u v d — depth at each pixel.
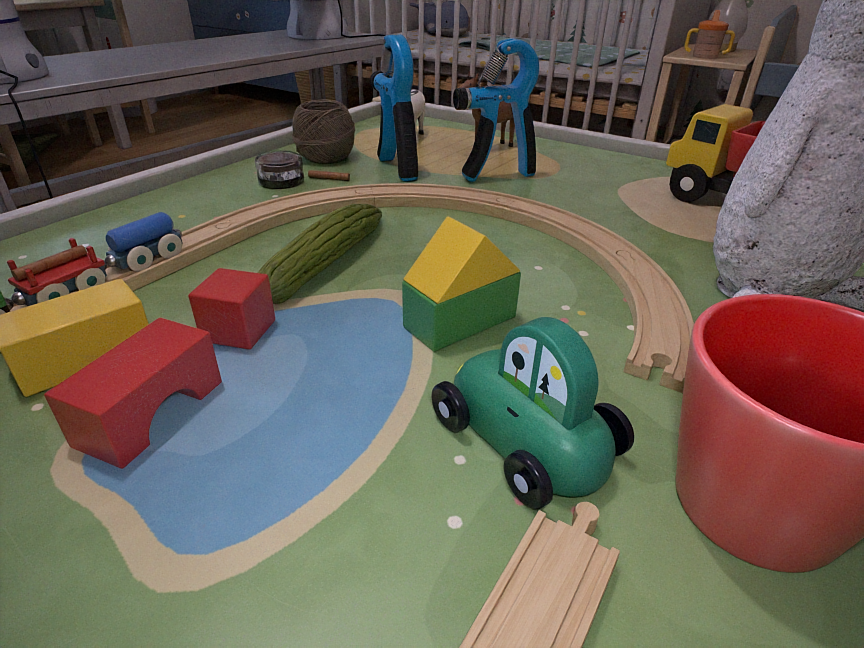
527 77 0.623
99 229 0.546
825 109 0.365
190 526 0.272
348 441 0.320
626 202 0.629
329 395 0.352
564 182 0.679
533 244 0.536
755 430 0.213
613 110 1.725
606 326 0.422
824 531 0.226
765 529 0.238
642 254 0.497
